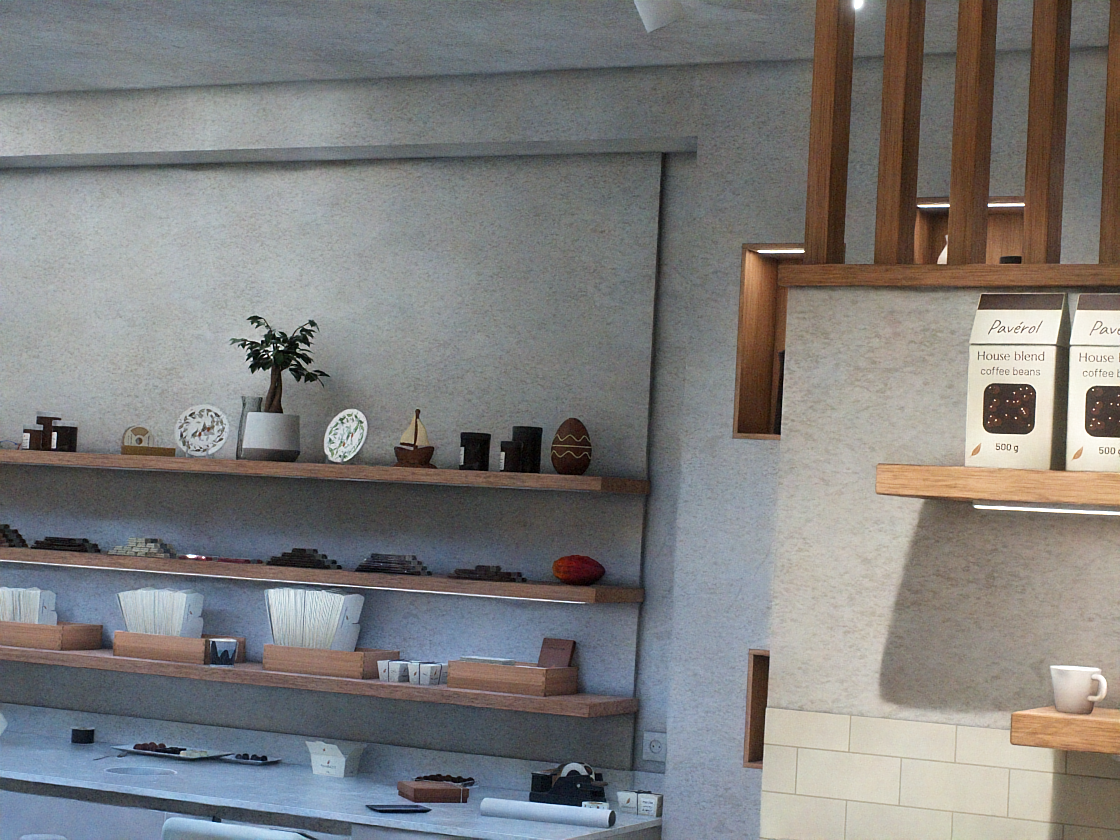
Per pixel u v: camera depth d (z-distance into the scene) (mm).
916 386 3193
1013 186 6066
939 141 6165
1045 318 2982
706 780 6355
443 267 7111
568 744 6819
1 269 7901
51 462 7347
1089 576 3068
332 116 7042
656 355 6789
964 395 3161
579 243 6904
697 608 6398
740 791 6308
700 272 6456
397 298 7179
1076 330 2957
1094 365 2936
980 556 3137
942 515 3164
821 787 3214
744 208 6408
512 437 6806
